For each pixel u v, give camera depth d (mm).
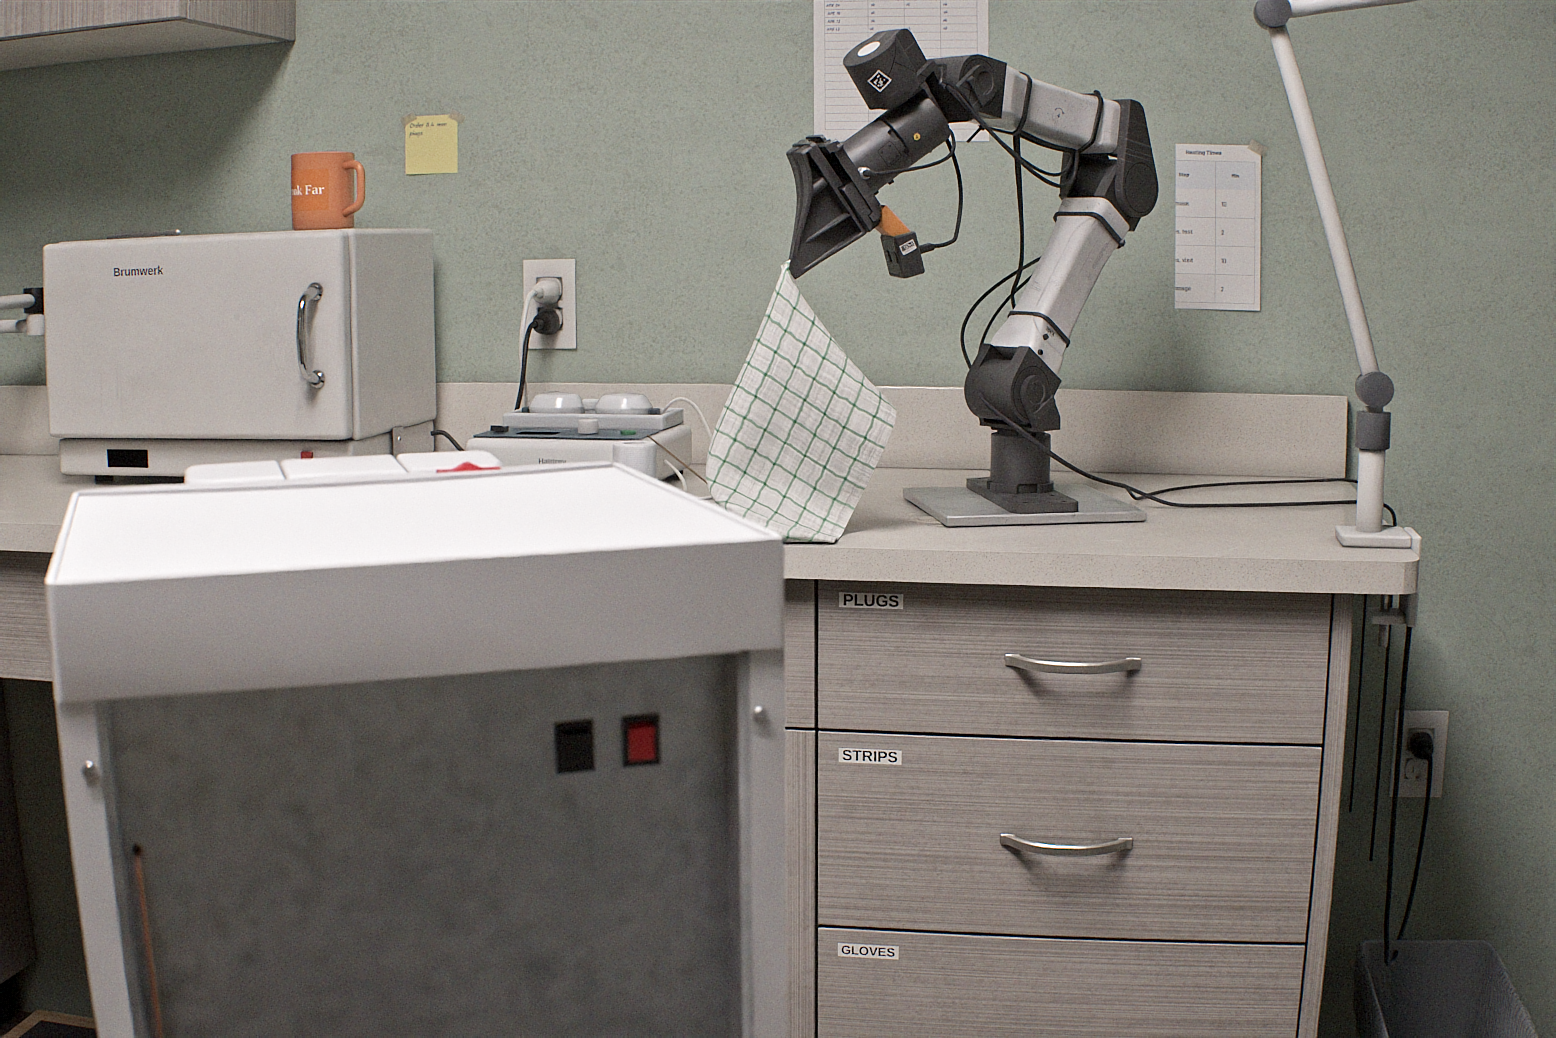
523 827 766
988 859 1681
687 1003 807
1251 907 1643
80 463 2080
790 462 1695
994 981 1700
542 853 771
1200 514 1823
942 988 1710
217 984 727
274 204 2311
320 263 1962
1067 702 1644
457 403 2285
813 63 2159
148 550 746
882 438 1681
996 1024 1706
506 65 2226
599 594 740
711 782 795
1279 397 2102
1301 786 1617
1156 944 1665
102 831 681
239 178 2314
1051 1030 1697
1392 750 2164
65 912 2554
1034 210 2140
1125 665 1616
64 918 2557
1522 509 2089
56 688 666
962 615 1648
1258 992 1655
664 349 2248
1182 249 2116
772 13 2157
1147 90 2093
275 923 733
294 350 1984
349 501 890
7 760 2515
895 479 2094
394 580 709
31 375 2419
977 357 1833
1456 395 2083
